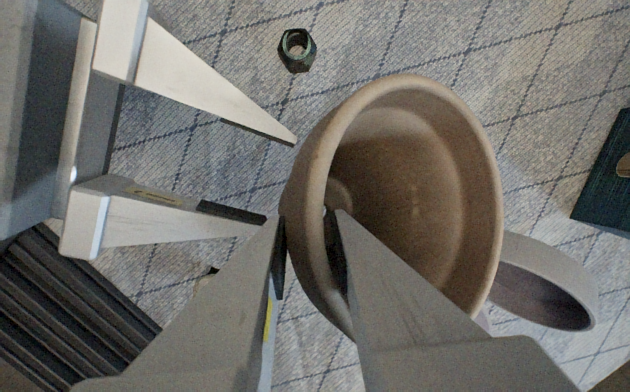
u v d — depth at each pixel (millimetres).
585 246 364
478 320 350
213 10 301
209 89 95
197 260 344
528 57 324
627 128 323
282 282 78
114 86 98
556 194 351
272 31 307
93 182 97
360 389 383
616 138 331
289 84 316
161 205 102
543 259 252
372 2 307
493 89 327
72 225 91
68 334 319
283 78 315
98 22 78
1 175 70
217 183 330
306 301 359
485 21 315
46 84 73
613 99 336
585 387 399
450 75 323
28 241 301
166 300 350
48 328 319
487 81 326
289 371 373
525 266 250
